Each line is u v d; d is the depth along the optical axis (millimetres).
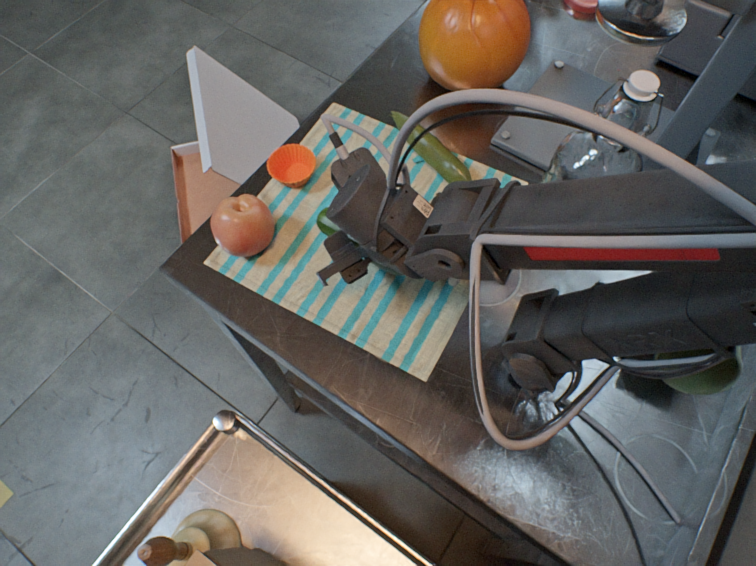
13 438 1437
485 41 706
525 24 727
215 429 614
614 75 839
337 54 2109
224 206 638
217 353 1543
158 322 1590
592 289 455
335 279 677
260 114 1665
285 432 1438
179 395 1488
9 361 1538
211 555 399
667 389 608
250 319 654
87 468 1400
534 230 330
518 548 941
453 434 588
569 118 249
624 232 287
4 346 1560
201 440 597
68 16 2240
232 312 659
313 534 571
